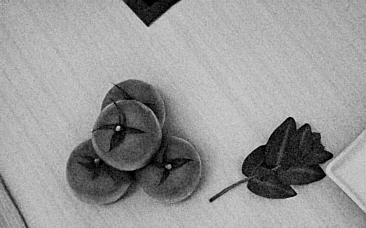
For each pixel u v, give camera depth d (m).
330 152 0.749
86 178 0.706
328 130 0.764
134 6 0.808
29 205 0.751
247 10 0.805
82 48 0.799
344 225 0.735
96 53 0.796
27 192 0.755
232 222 0.740
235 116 0.771
